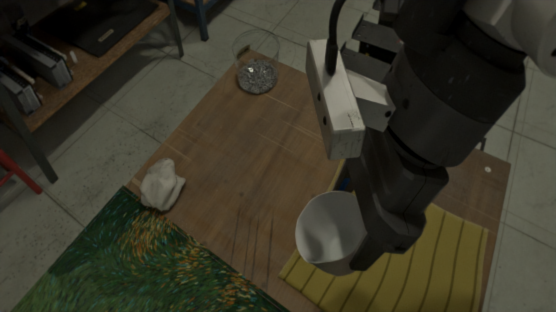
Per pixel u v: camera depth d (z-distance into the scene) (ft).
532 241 4.971
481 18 0.763
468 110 0.840
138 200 2.244
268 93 2.742
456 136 0.885
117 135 6.517
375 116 0.950
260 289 1.887
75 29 6.710
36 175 6.089
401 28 0.825
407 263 1.927
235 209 2.176
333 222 1.473
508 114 6.318
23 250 5.301
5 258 5.243
